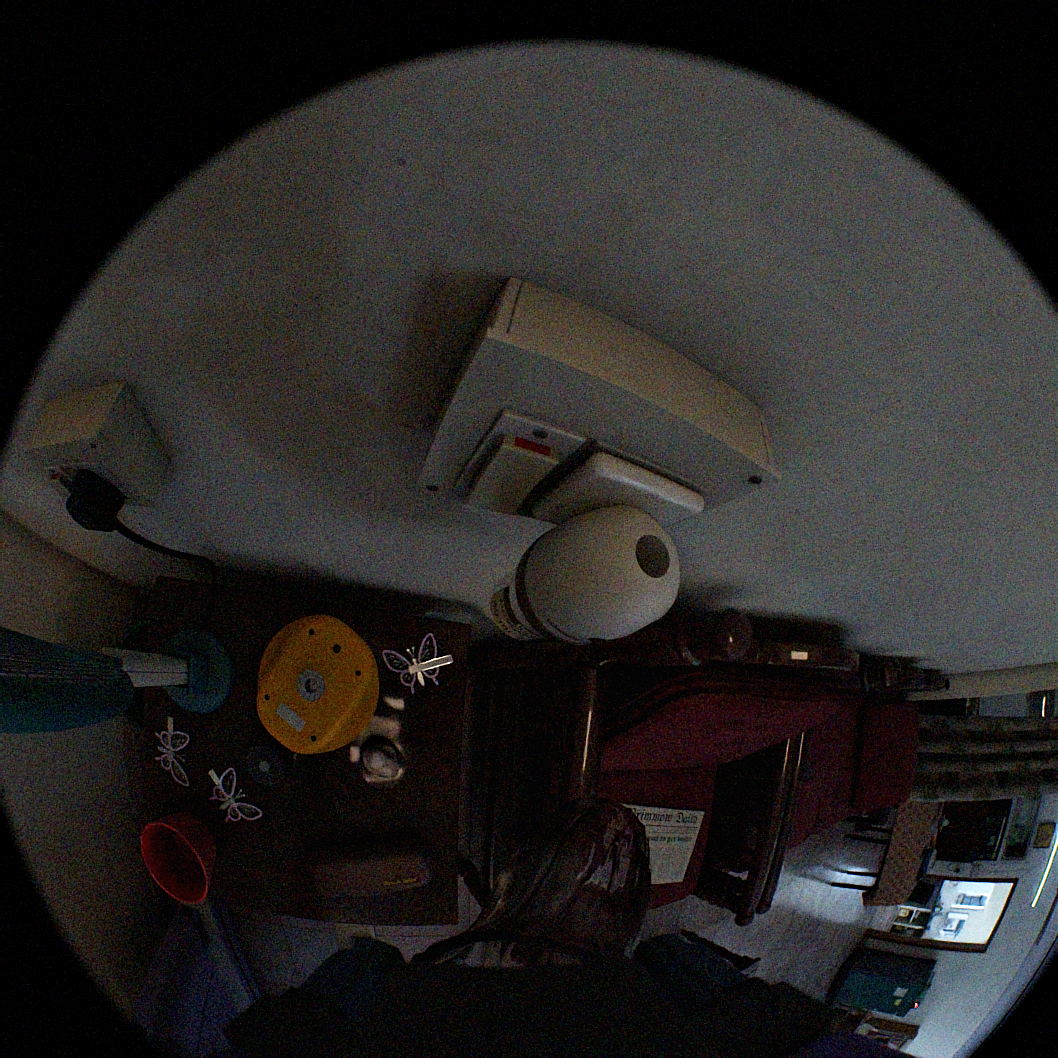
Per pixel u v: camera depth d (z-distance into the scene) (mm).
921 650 632
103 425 60
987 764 943
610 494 132
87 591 356
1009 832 1611
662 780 829
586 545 124
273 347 92
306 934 763
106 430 64
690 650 392
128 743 531
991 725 974
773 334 89
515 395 97
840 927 2374
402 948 899
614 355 93
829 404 112
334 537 306
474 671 1133
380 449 177
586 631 141
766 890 775
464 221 59
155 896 447
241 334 79
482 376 89
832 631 535
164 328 52
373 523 277
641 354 99
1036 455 63
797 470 164
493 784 872
